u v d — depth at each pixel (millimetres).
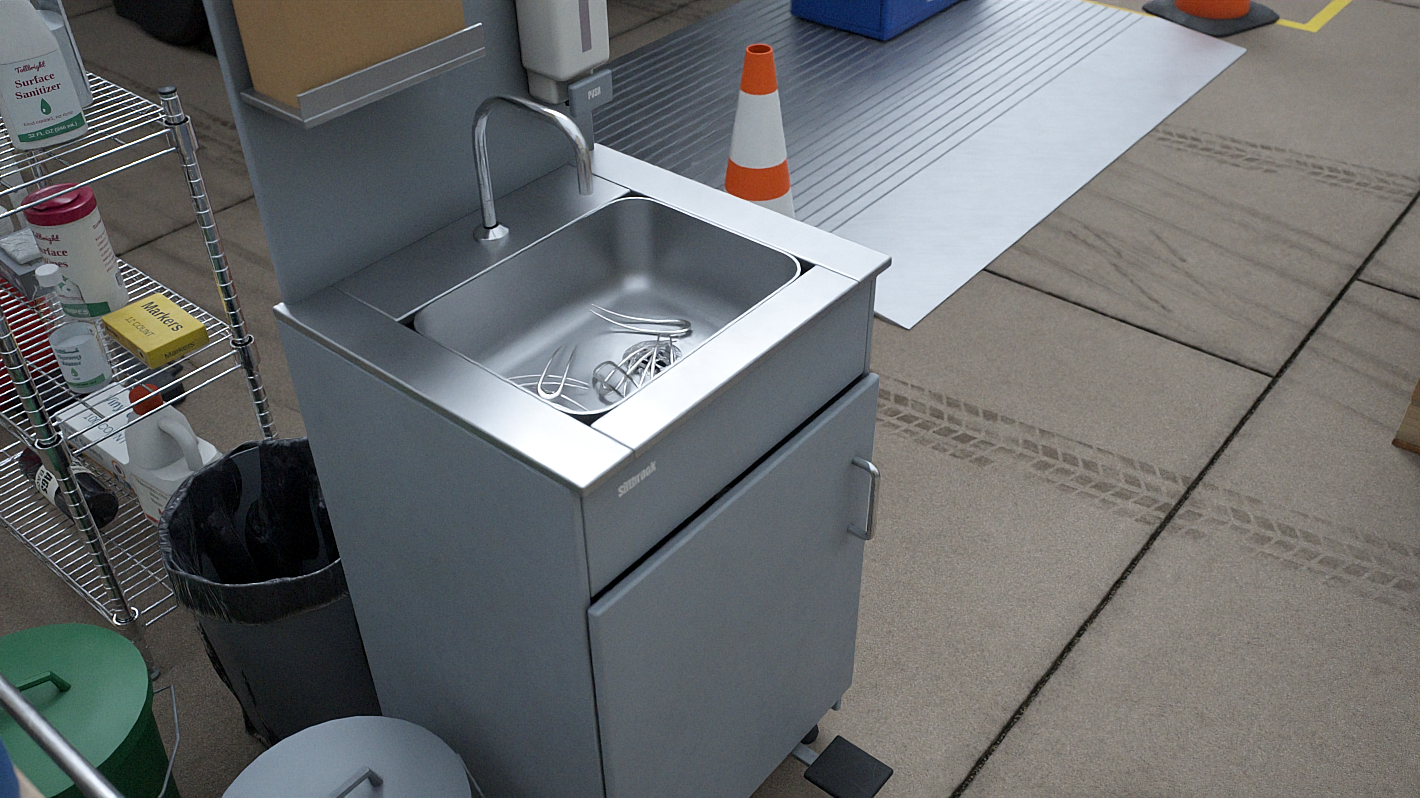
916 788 1923
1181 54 4107
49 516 2435
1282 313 2942
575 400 1445
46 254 1968
